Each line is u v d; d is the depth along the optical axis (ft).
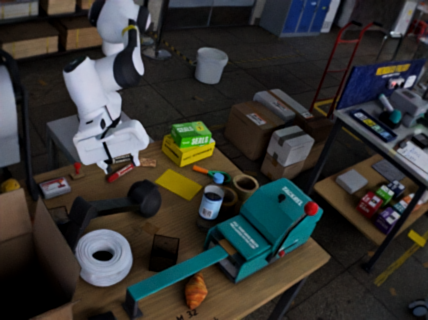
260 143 10.231
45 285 3.384
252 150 10.398
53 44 11.534
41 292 3.392
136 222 4.352
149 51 13.857
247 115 10.256
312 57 17.606
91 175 4.718
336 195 9.197
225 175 5.298
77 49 12.111
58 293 2.996
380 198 9.209
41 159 8.695
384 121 8.076
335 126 8.220
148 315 3.545
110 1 3.891
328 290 7.878
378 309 7.762
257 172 10.235
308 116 10.321
